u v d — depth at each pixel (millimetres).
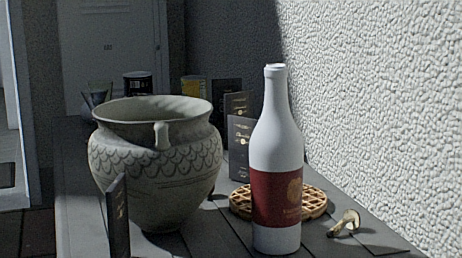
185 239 1028
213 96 1662
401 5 1032
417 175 1032
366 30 1154
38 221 2564
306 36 1428
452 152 933
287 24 1535
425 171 1008
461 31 887
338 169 1326
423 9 972
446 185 956
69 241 1036
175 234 1054
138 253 982
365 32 1158
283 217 944
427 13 963
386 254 966
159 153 946
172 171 952
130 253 969
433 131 976
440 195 973
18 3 2504
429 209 1006
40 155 2695
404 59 1038
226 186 1263
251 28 1813
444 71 934
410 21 1010
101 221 1105
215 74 2268
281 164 919
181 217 1023
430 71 969
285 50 1564
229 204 1151
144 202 972
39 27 2564
